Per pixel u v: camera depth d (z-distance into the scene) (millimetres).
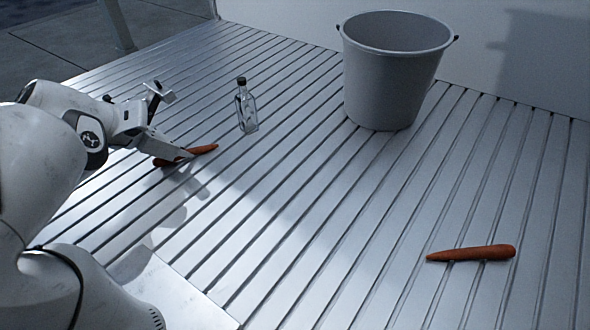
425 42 880
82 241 652
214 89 1068
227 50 1278
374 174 774
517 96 975
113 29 2729
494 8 879
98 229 672
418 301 554
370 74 769
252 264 609
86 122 543
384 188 741
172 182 766
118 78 1133
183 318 528
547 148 831
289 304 554
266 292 570
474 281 590
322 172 781
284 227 668
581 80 860
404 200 715
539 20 838
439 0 945
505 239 639
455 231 654
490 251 594
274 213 695
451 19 956
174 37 1379
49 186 291
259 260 615
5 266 259
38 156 284
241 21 1458
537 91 936
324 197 725
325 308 550
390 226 666
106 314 382
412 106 836
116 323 402
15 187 264
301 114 957
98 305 367
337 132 892
